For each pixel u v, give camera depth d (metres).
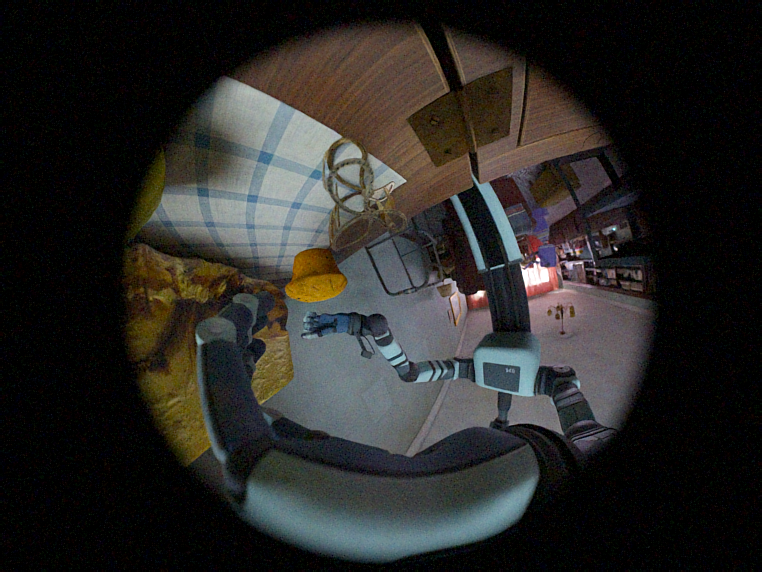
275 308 0.130
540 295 3.743
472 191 0.461
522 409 0.846
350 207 0.096
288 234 0.099
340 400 0.657
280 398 0.427
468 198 0.488
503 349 0.353
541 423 0.559
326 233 0.122
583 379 0.558
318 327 0.320
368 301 1.059
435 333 1.977
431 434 1.079
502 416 0.363
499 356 0.359
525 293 0.398
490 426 0.370
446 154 0.058
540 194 0.747
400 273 1.547
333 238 0.093
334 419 0.580
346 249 0.179
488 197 0.416
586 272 1.603
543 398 0.786
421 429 1.143
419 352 1.485
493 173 0.074
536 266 3.832
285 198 0.062
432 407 1.443
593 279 1.458
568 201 1.080
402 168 0.069
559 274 3.143
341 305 0.859
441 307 2.474
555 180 0.497
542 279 3.530
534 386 0.259
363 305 1.009
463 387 1.691
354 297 0.960
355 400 0.730
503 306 0.476
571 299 2.212
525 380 0.276
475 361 0.452
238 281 0.081
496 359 0.369
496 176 0.077
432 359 1.719
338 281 0.141
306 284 0.119
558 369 0.213
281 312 0.140
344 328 0.321
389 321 1.200
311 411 0.510
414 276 1.824
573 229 1.619
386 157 0.058
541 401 0.772
